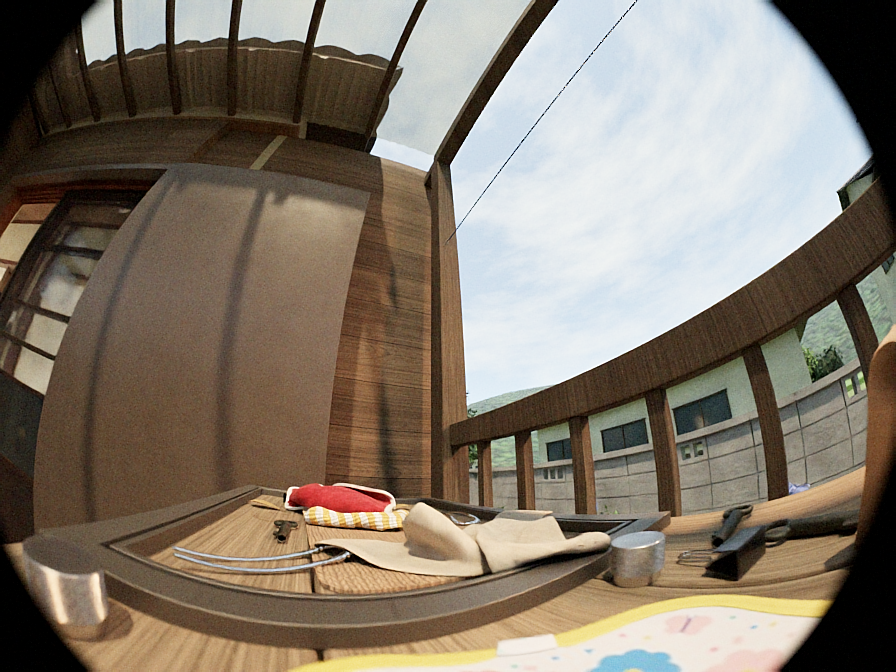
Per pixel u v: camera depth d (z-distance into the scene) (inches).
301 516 11.79
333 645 2.23
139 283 20.79
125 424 15.61
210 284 25.26
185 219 26.19
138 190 28.00
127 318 18.96
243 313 25.96
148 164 25.81
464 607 3.24
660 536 3.54
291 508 12.67
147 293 21.06
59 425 10.33
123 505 12.34
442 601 3.50
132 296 19.93
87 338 15.35
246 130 44.39
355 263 41.53
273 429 23.03
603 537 4.76
